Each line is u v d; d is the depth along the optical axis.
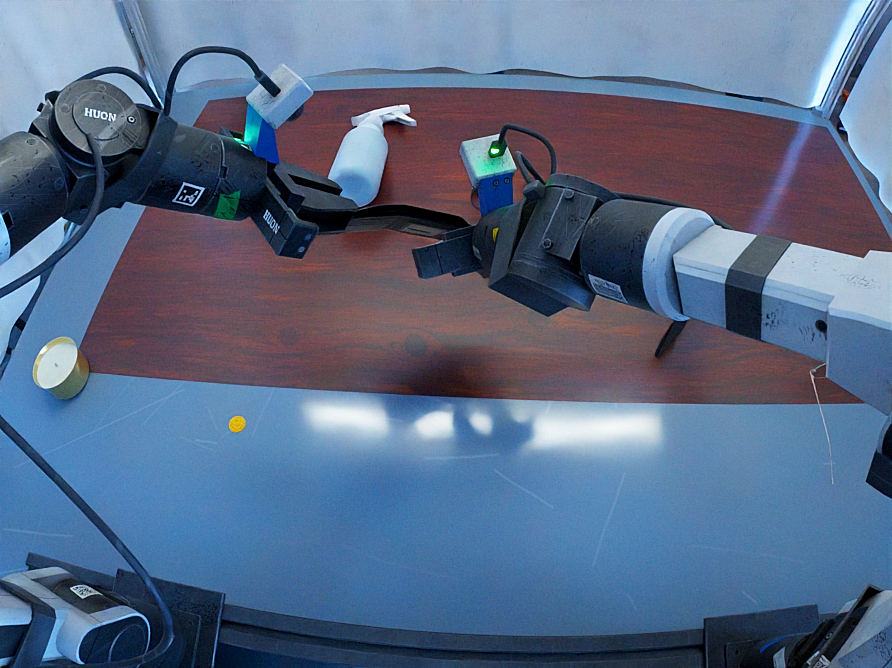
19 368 0.688
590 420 0.619
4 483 0.586
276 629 0.468
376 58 1.036
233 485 0.590
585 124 0.922
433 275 0.465
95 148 0.256
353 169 0.738
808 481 0.554
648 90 0.989
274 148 0.369
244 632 0.464
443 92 0.989
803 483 0.554
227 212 0.367
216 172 0.339
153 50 0.978
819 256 0.210
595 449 0.599
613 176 0.843
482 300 0.717
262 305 0.728
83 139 0.258
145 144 0.294
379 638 0.462
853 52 0.825
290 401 0.648
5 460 0.605
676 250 0.259
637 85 0.998
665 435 0.603
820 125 0.943
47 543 0.544
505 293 0.383
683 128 0.917
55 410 0.648
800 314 0.201
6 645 0.251
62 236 0.834
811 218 0.788
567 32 0.942
